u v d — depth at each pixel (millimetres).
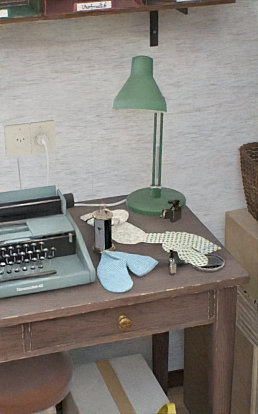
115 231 2375
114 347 2968
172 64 2656
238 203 2902
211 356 2295
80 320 2121
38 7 2143
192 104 2724
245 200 2905
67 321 2111
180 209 2452
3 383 2289
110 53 2588
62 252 2221
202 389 2803
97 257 2269
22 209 2283
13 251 2181
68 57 2556
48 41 2522
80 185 2714
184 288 2127
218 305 2204
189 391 2929
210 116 2756
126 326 2125
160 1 2247
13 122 2579
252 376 2404
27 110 2578
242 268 2200
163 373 2817
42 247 2200
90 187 2727
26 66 2530
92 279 2132
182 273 2184
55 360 2378
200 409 2847
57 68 2558
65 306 2055
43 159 2648
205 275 2172
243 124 2800
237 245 2781
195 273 2183
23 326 2084
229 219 2808
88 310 2072
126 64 2614
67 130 2637
